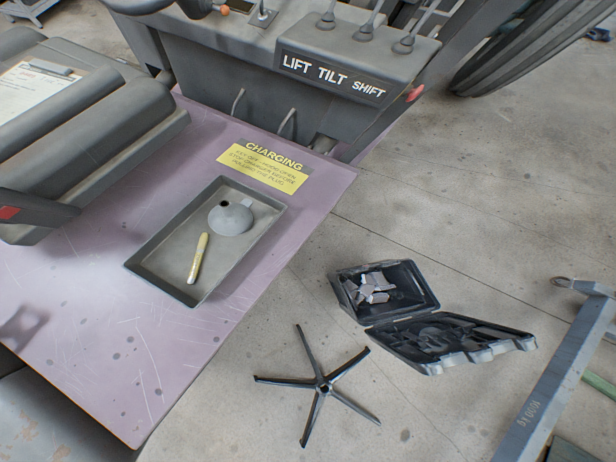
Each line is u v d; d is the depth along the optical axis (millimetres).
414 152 1644
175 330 371
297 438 1026
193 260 399
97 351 359
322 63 437
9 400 312
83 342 364
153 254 415
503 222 1433
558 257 1346
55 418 313
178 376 346
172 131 461
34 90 378
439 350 764
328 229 1415
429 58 414
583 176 1564
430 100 1847
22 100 369
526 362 1140
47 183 328
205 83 837
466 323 865
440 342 812
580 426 1042
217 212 400
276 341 1177
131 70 403
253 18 490
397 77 395
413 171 1581
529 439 886
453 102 1838
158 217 449
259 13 481
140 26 694
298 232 436
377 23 441
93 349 361
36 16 2311
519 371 1125
